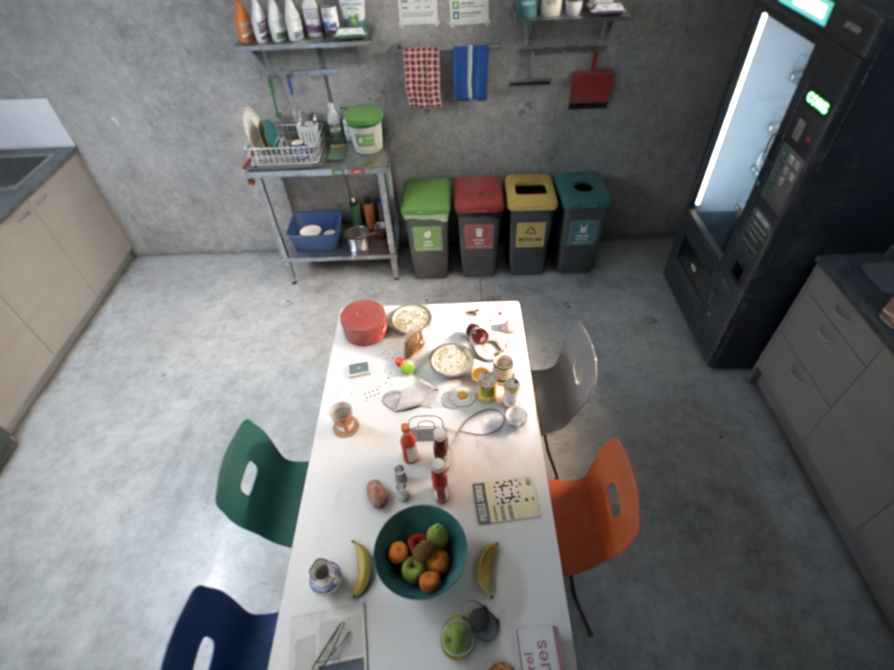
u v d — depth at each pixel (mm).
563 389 2327
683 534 2342
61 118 3202
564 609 1471
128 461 2706
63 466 2698
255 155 3091
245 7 2788
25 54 2934
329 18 2735
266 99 3144
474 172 3529
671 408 2828
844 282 2161
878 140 1979
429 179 3440
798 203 2177
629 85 3128
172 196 3615
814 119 2004
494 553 1564
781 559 2252
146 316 3497
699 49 2989
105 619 2172
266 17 2754
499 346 2168
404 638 1432
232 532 2418
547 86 3123
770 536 2323
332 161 3064
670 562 2258
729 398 2862
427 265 3579
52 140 3296
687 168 3540
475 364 2128
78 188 3361
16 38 2874
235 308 3524
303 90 3110
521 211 3258
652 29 2907
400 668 1383
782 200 2216
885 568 2011
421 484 1758
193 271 3829
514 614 1466
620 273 3650
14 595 2252
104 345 3315
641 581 2207
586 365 2128
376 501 1666
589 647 2041
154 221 3761
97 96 3111
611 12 2679
